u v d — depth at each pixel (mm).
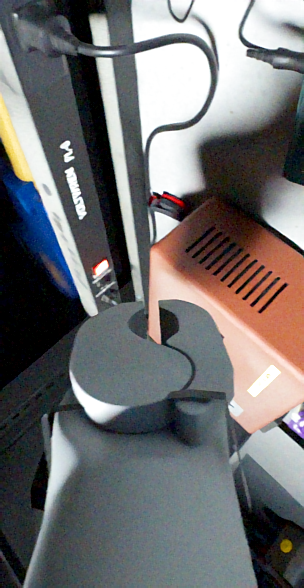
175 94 372
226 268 353
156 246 364
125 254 964
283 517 1073
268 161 338
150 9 331
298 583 905
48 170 357
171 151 432
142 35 357
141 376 139
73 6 516
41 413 741
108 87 390
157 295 425
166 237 370
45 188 396
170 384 133
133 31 360
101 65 376
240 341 342
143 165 485
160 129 412
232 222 380
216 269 352
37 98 306
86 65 578
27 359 5797
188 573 84
